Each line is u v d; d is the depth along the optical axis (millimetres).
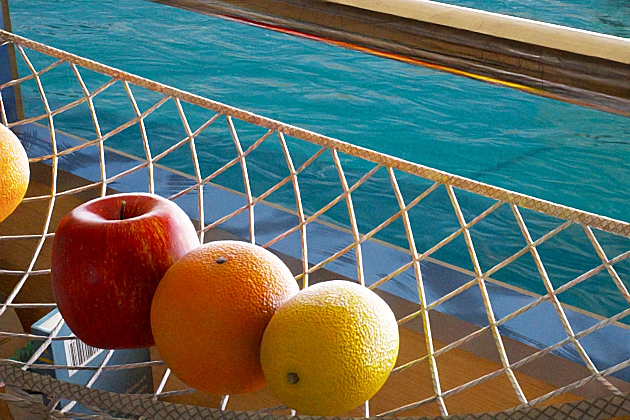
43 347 515
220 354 432
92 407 345
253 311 432
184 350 436
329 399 400
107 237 470
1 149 570
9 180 573
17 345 1131
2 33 675
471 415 281
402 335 813
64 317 493
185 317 433
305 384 396
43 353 810
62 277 479
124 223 475
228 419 309
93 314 477
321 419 297
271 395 950
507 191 462
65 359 820
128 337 483
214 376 439
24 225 1118
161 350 449
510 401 766
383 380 418
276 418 303
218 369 436
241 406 986
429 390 816
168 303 440
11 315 1116
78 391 338
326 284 422
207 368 436
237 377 440
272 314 437
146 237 474
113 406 331
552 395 382
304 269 541
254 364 438
